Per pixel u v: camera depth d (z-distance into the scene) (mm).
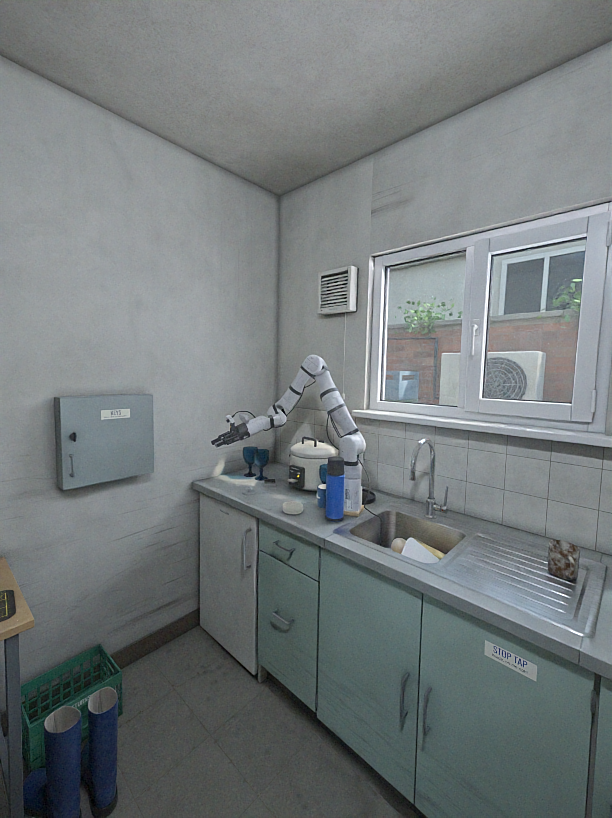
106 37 1248
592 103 1272
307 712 1585
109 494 1706
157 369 1830
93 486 1653
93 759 1211
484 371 1599
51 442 1524
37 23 1208
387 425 1867
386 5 1120
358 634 1297
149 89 1468
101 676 1723
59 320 1513
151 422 1736
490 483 1543
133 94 1497
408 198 1740
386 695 1230
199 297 1972
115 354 1681
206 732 1502
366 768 1380
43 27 1221
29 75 1396
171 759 1400
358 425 1990
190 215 1902
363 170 1901
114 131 1617
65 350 1536
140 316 1751
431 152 1655
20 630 1061
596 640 875
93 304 1601
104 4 1138
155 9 1147
